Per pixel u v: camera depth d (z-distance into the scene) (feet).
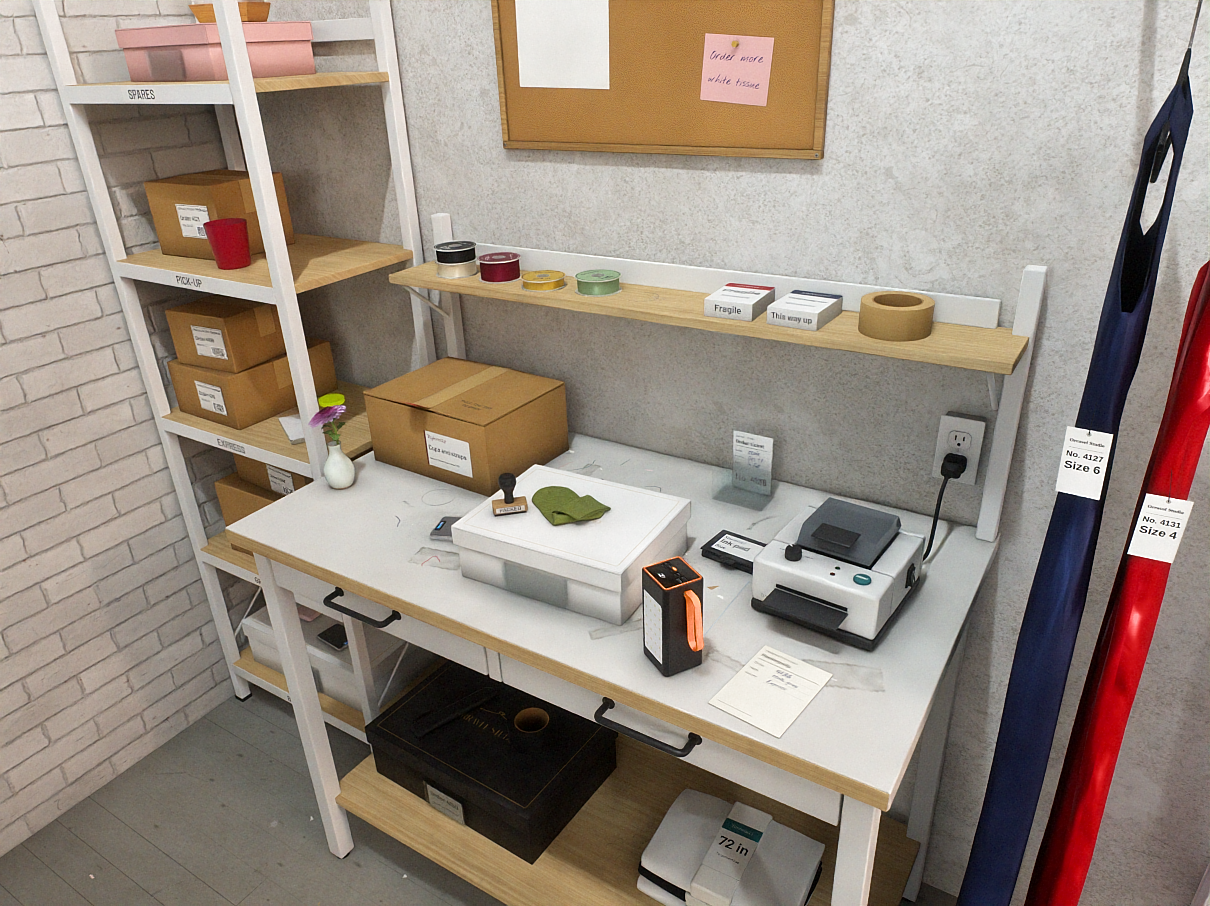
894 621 4.151
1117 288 2.660
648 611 3.844
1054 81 3.876
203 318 6.357
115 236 6.274
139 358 6.675
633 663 3.951
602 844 5.839
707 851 5.348
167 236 6.315
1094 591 4.688
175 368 6.716
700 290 5.156
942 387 4.697
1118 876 5.303
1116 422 2.884
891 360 4.792
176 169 6.716
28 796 6.779
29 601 6.468
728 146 4.772
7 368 6.006
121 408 6.750
